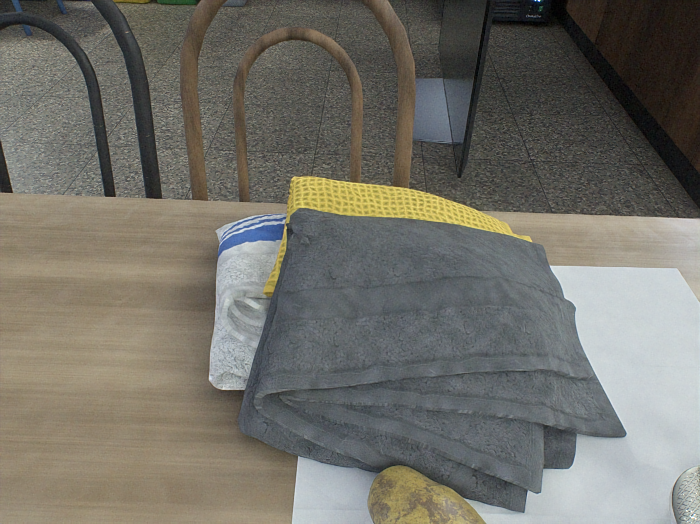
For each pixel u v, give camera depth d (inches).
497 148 84.93
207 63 108.27
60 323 16.10
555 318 14.86
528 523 11.96
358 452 12.00
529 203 73.83
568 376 14.13
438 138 86.29
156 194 37.39
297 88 100.31
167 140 84.95
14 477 12.57
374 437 12.23
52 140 84.20
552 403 13.26
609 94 100.47
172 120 89.96
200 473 12.69
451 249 14.28
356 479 12.63
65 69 104.51
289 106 94.69
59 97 95.44
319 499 12.26
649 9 88.34
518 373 13.39
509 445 12.37
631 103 93.44
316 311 12.90
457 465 12.09
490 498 12.08
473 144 85.76
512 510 12.03
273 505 12.16
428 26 127.19
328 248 13.49
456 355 13.14
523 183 77.54
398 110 34.29
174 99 95.85
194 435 13.42
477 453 12.12
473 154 83.43
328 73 105.74
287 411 12.64
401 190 17.79
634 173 80.01
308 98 97.23
